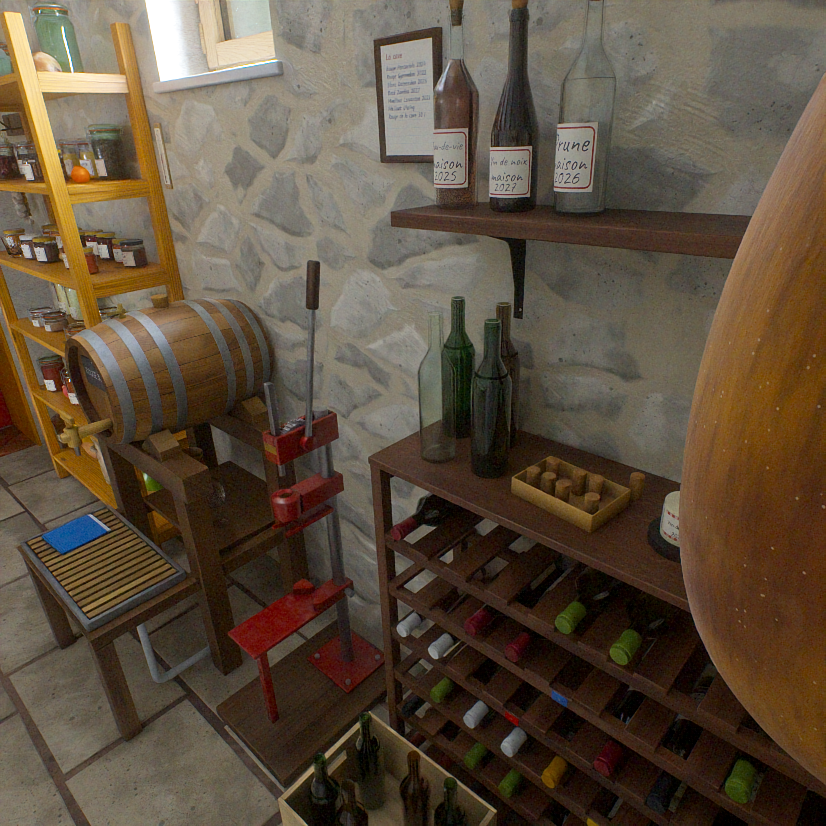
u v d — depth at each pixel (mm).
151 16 1774
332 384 1757
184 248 2093
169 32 1821
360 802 1537
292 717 1739
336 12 1284
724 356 202
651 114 929
